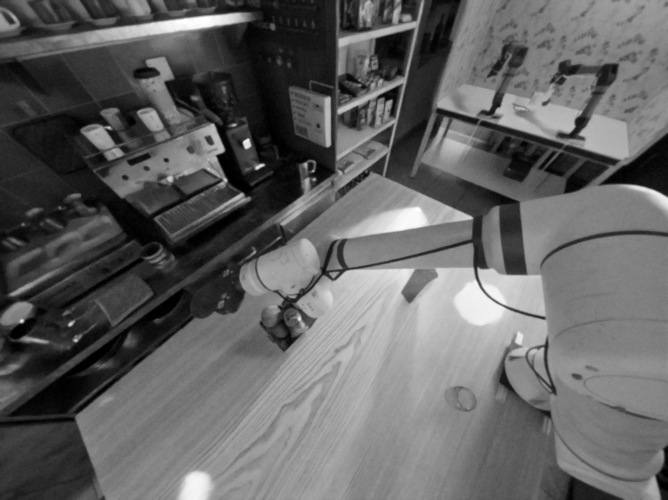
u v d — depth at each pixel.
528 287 1.006
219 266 0.977
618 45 1.697
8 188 0.766
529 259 0.310
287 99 1.179
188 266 0.886
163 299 0.824
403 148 3.215
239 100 1.227
